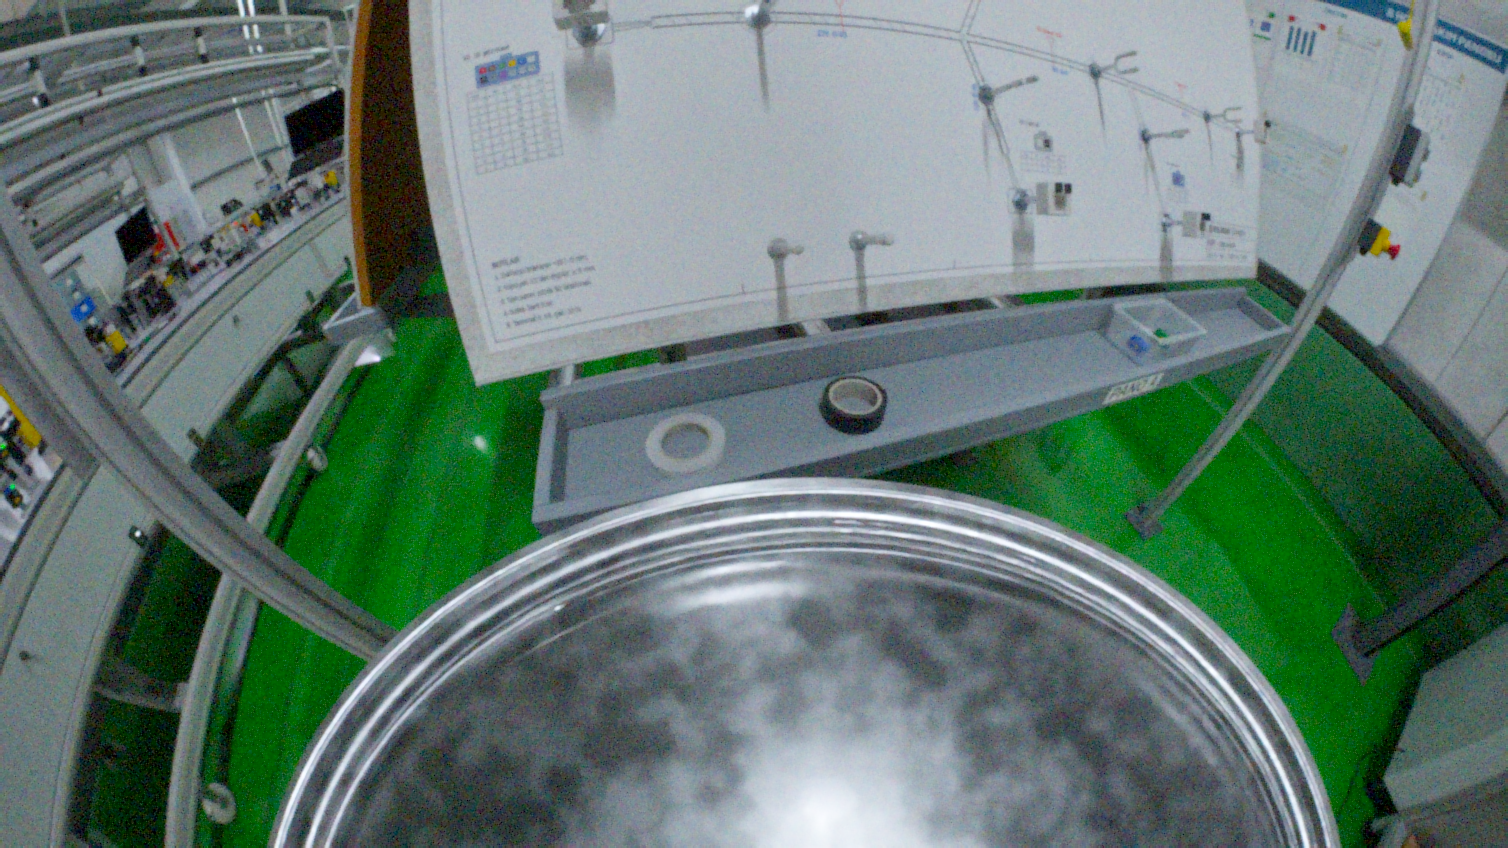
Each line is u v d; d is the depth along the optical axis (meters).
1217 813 0.104
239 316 0.898
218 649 0.626
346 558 1.098
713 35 0.258
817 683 0.178
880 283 0.366
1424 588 0.473
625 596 0.211
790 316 0.358
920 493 0.251
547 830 0.125
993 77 0.317
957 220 0.362
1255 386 0.763
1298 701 0.667
